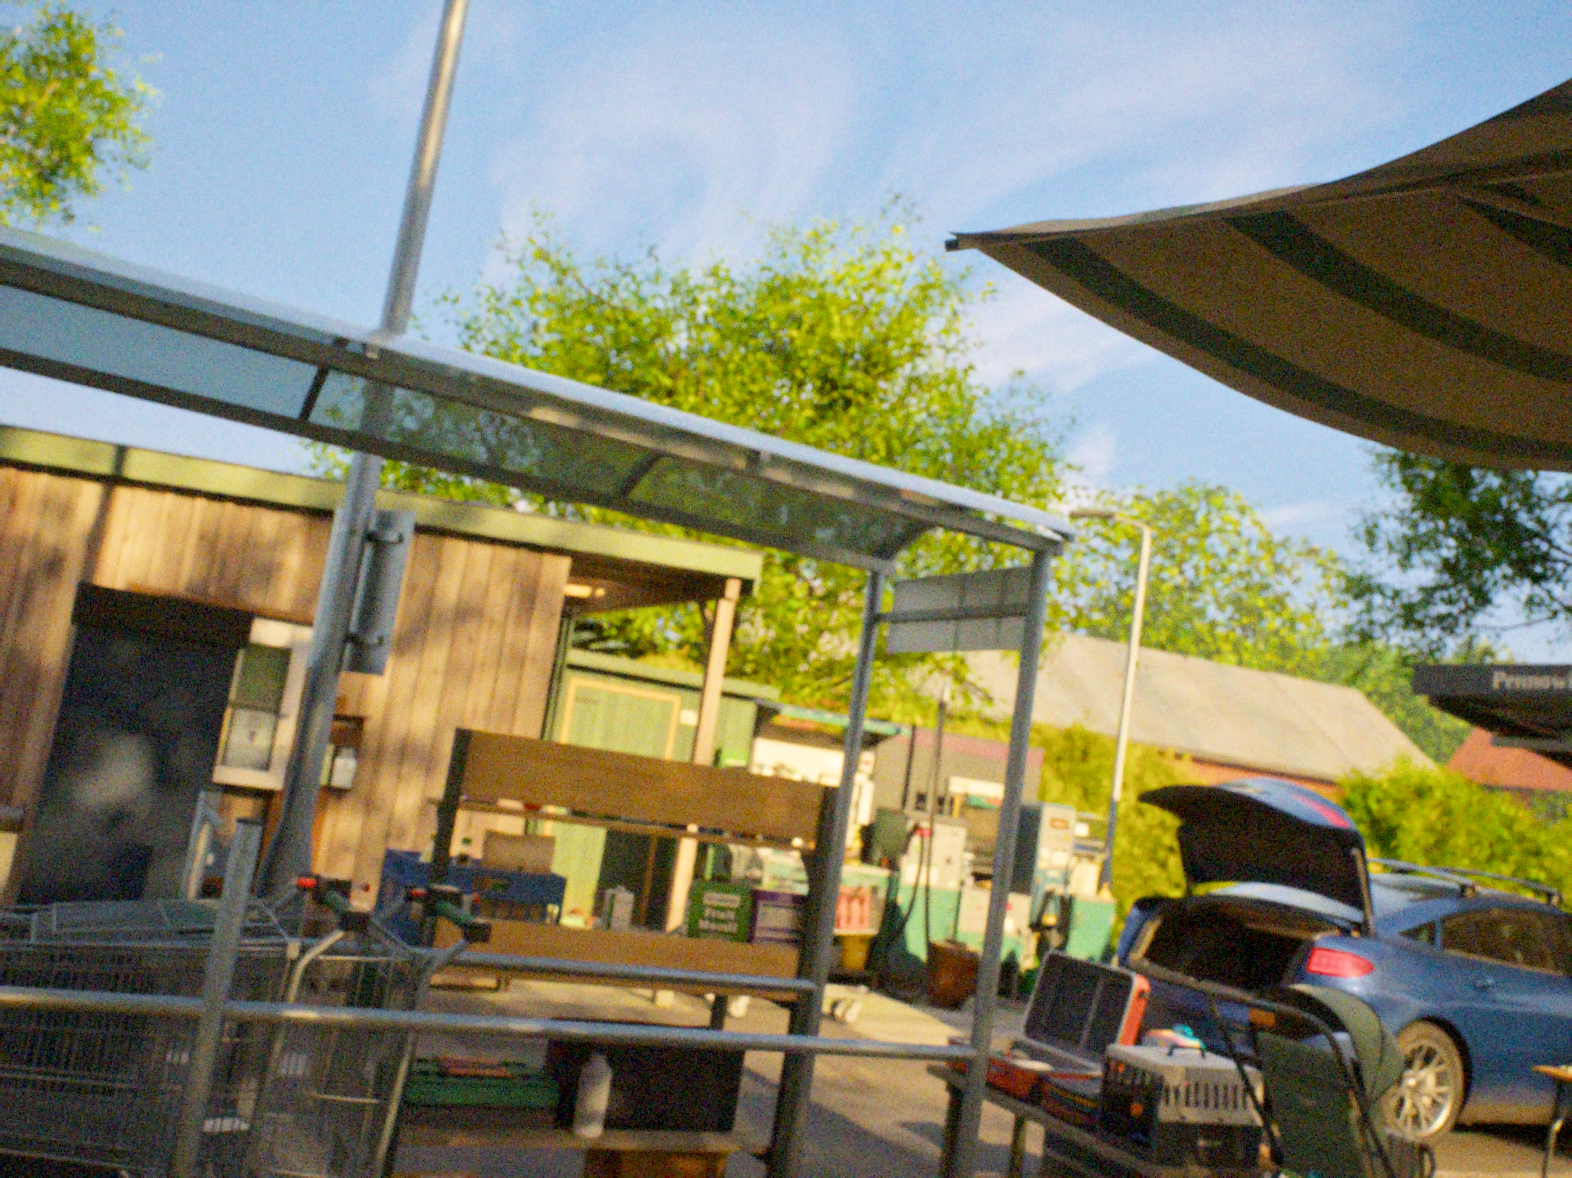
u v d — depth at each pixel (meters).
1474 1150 7.730
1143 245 1.984
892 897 10.544
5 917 2.921
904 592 4.073
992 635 3.640
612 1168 4.134
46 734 6.947
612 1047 4.069
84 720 3.623
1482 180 1.808
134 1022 3.640
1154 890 17.819
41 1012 3.545
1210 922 8.795
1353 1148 3.993
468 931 2.883
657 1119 4.126
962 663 18.200
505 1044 6.656
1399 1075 4.023
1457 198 1.865
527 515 8.006
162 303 2.562
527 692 8.076
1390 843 19.834
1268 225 1.936
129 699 3.673
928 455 17.809
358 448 3.492
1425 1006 7.427
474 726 7.926
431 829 7.786
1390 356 2.118
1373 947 7.441
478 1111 3.876
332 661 4.103
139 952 2.673
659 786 4.026
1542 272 1.958
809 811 4.244
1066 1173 5.381
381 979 2.985
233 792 7.315
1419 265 1.955
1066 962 5.567
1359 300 2.014
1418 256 1.942
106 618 3.640
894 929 10.560
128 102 14.917
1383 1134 4.027
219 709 3.772
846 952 10.488
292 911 3.993
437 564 7.877
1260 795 7.736
